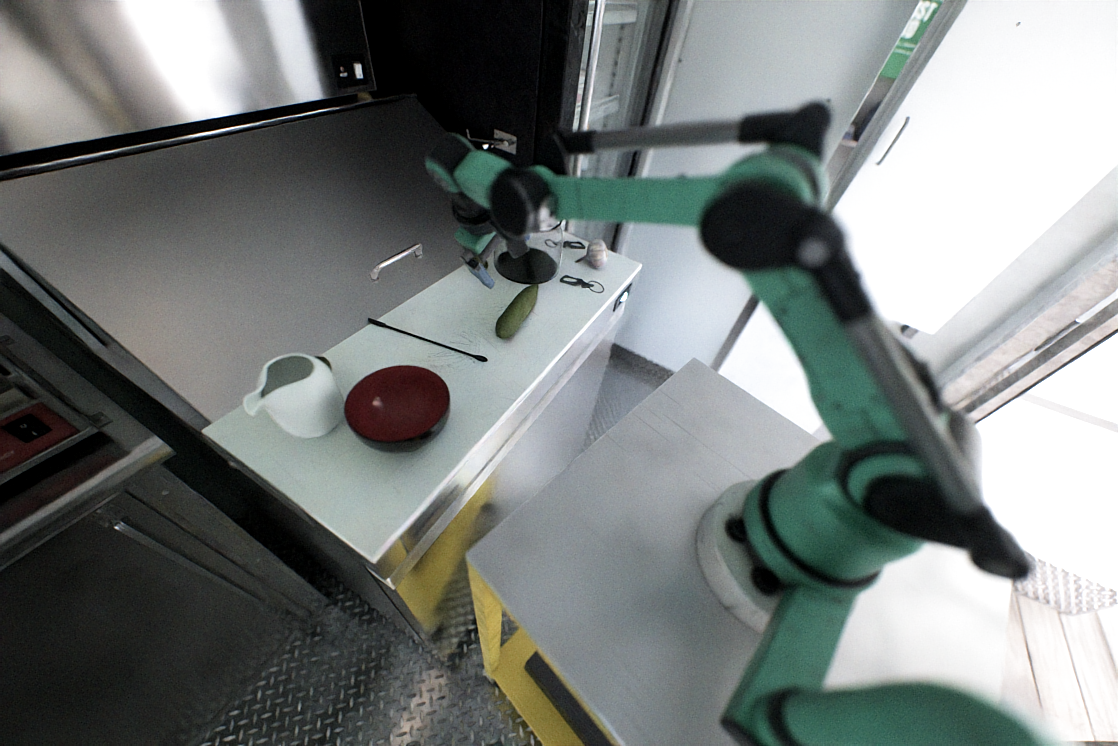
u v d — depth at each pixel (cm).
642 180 28.9
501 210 34.9
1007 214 95.3
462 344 62.6
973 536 21.0
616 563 39.9
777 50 110.7
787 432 54.5
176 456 107.9
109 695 71.8
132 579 65.7
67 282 46.1
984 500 21.1
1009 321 108.1
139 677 75.6
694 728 32.1
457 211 44.2
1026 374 103.5
